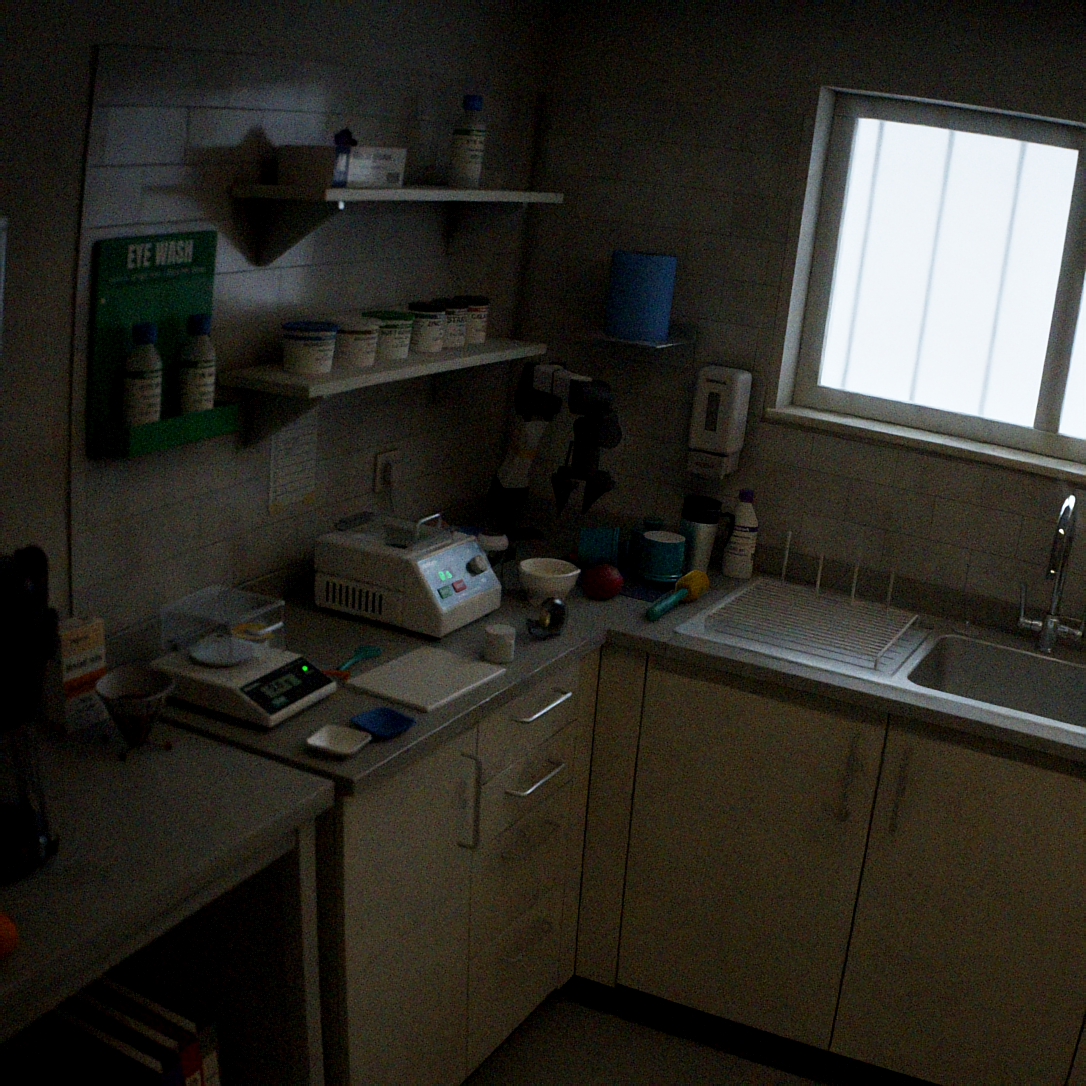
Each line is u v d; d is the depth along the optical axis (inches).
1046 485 115.98
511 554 120.17
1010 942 104.65
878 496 121.34
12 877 60.75
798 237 116.42
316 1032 82.16
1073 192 111.69
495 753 95.32
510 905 103.68
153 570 88.24
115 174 73.18
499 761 96.20
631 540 122.09
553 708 99.10
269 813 71.53
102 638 77.07
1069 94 104.67
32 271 69.57
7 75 62.17
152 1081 73.43
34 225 68.44
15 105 63.57
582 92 118.26
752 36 111.58
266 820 70.76
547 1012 120.56
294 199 82.84
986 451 117.13
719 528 127.38
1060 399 118.04
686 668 106.60
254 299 90.54
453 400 120.86
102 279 74.71
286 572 103.21
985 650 116.57
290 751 78.94
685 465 126.52
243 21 79.25
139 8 69.82
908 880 105.91
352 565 99.03
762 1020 114.62
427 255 110.02
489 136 113.14
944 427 122.37
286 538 102.49
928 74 107.93
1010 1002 106.27
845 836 106.54
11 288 68.36
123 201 74.72
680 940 114.81
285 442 99.00
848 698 101.99
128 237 75.96
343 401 104.83
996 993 106.44
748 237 117.60
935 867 104.80
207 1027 77.96
